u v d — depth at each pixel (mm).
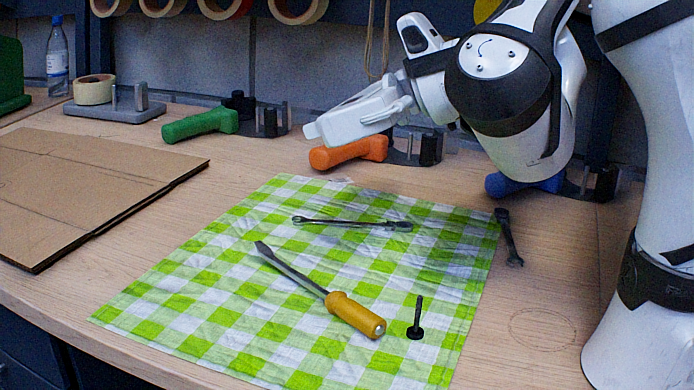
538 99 472
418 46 617
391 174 977
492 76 473
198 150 1033
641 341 461
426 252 736
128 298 597
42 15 1384
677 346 432
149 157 949
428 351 553
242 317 586
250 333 562
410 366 531
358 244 745
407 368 528
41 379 704
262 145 1074
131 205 777
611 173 892
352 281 664
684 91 385
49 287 597
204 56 1333
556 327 597
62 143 997
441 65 605
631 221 857
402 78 697
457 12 1039
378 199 877
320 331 574
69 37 1462
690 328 430
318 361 531
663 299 437
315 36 1224
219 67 1330
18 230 679
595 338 526
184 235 740
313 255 711
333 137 608
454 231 794
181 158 952
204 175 928
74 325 541
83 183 833
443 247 750
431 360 540
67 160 919
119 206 771
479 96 482
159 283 631
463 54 496
